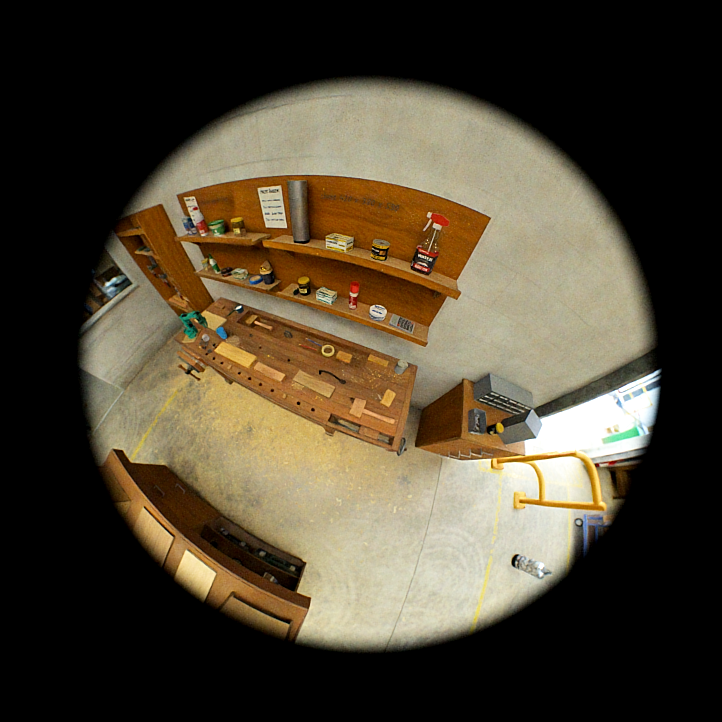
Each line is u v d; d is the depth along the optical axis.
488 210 0.422
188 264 1.104
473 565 1.034
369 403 1.086
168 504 0.662
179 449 1.239
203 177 0.486
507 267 0.553
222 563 0.494
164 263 0.877
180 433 1.332
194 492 1.066
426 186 0.436
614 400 3.042
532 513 1.344
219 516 0.951
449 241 0.562
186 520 0.658
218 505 1.077
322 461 1.553
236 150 0.386
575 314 0.526
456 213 0.466
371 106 0.247
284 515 1.191
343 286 0.937
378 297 0.925
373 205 0.538
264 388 1.019
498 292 0.657
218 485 1.183
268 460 1.450
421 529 1.273
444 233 0.544
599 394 0.651
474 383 1.233
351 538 1.170
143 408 1.310
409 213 0.526
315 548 1.067
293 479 1.401
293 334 1.371
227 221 0.714
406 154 0.363
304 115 0.283
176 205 0.634
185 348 1.053
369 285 0.878
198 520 0.741
